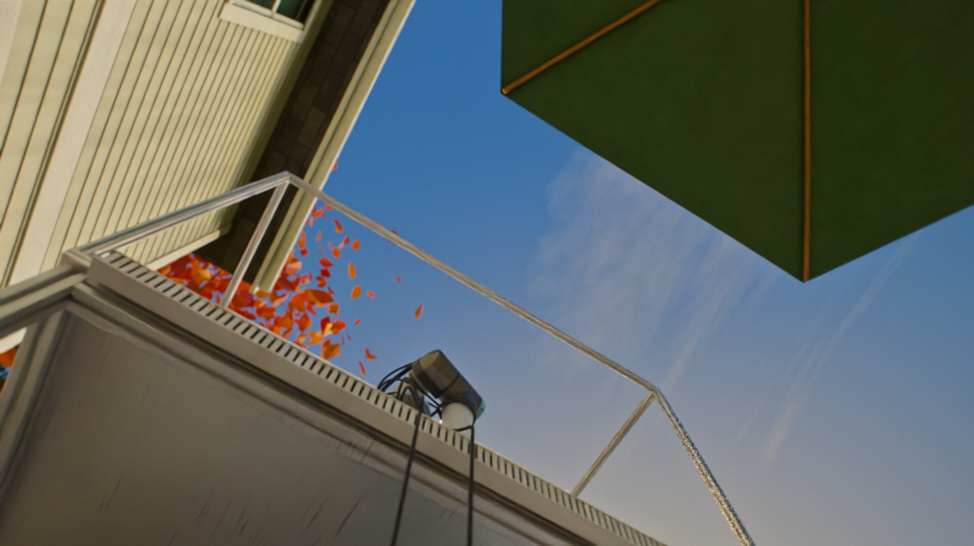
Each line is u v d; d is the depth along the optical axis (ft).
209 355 2.504
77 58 7.148
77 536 2.955
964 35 5.683
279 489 2.837
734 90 5.792
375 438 2.639
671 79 5.686
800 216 5.974
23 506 2.902
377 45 15.175
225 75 11.447
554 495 2.802
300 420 2.589
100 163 8.886
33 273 8.585
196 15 9.241
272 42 12.837
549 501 2.743
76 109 7.550
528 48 5.421
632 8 5.648
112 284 2.449
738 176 5.803
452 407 3.967
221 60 10.976
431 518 2.873
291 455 2.776
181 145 11.267
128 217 10.757
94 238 9.916
